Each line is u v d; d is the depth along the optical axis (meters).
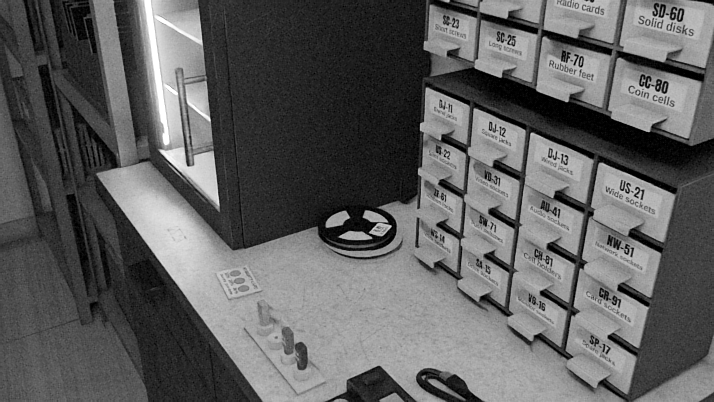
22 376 2.075
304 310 0.971
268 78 1.018
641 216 0.718
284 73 1.029
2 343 2.210
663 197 0.690
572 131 0.794
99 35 1.301
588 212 0.779
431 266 1.026
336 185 1.168
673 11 0.631
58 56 1.901
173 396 1.374
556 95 0.739
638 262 0.736
